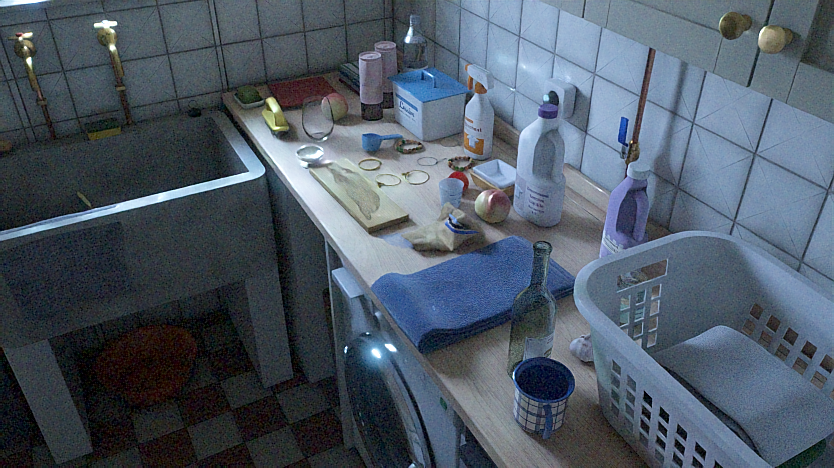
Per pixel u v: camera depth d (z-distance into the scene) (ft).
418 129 6.574
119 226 5.873
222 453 7.202
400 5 7.859
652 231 5.125
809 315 3.525
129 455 7.183
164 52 7.075
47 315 5.827
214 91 7.531
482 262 4.888
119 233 5.896
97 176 7.130
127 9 6.713
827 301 3.433
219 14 7.147
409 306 4.372
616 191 4.634
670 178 4.900
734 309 3.918
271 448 7.252
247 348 8.265
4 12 6.156
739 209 4.447
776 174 4.131
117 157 7.131
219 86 7.528
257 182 6.321
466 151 6.334
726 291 3.936
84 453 7.164
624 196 4.557
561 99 5.523
